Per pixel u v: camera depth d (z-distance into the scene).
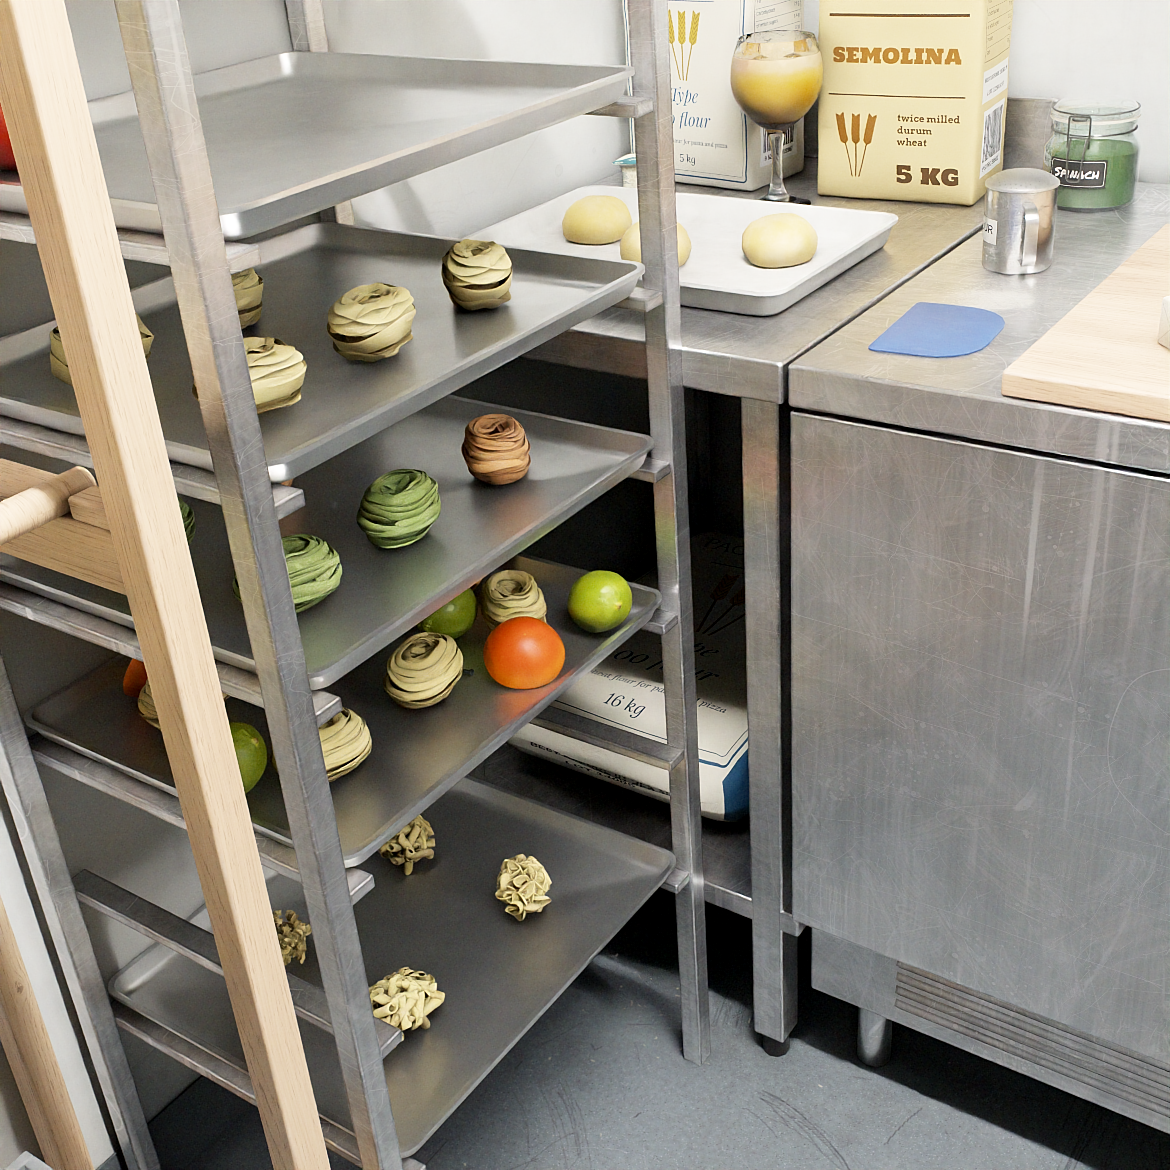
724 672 1.828
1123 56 1.664
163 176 0.833
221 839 0.972
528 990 1.461
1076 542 1.189
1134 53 1.656
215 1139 1.703
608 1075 1.745
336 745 1.208
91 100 1.238
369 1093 1.187
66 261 0.783
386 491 1.234
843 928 1.539
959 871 1.413
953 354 1.260
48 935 1.431
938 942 1.470
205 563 1.243
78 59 1.225
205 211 0.847
